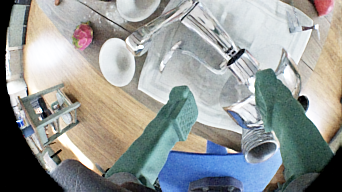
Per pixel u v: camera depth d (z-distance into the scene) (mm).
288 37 294
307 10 267
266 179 330
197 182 363
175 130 82
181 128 83
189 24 271
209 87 352
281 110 54
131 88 397
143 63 377
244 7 308
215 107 357
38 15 1639
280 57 171
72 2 408
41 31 1642
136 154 54
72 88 1558
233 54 271
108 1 355
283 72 154
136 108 1346
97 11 386
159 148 63
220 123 361
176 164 379
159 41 358
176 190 415
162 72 306
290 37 292
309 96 987
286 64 159
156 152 59
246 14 310
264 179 331
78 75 1478
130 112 1372
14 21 1383
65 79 1575
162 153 64
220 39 271
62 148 2280
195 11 264
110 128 1497
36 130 712
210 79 349
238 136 359
